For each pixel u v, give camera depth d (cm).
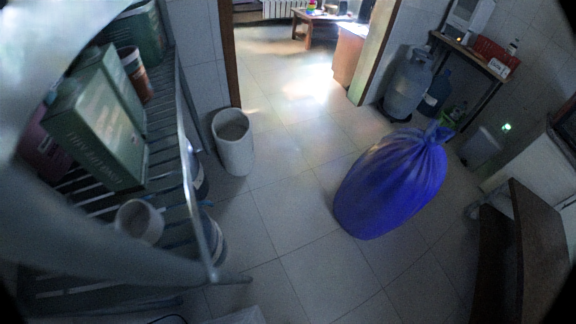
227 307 70.3
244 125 110.8
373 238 86.3
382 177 63.5
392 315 68.4
